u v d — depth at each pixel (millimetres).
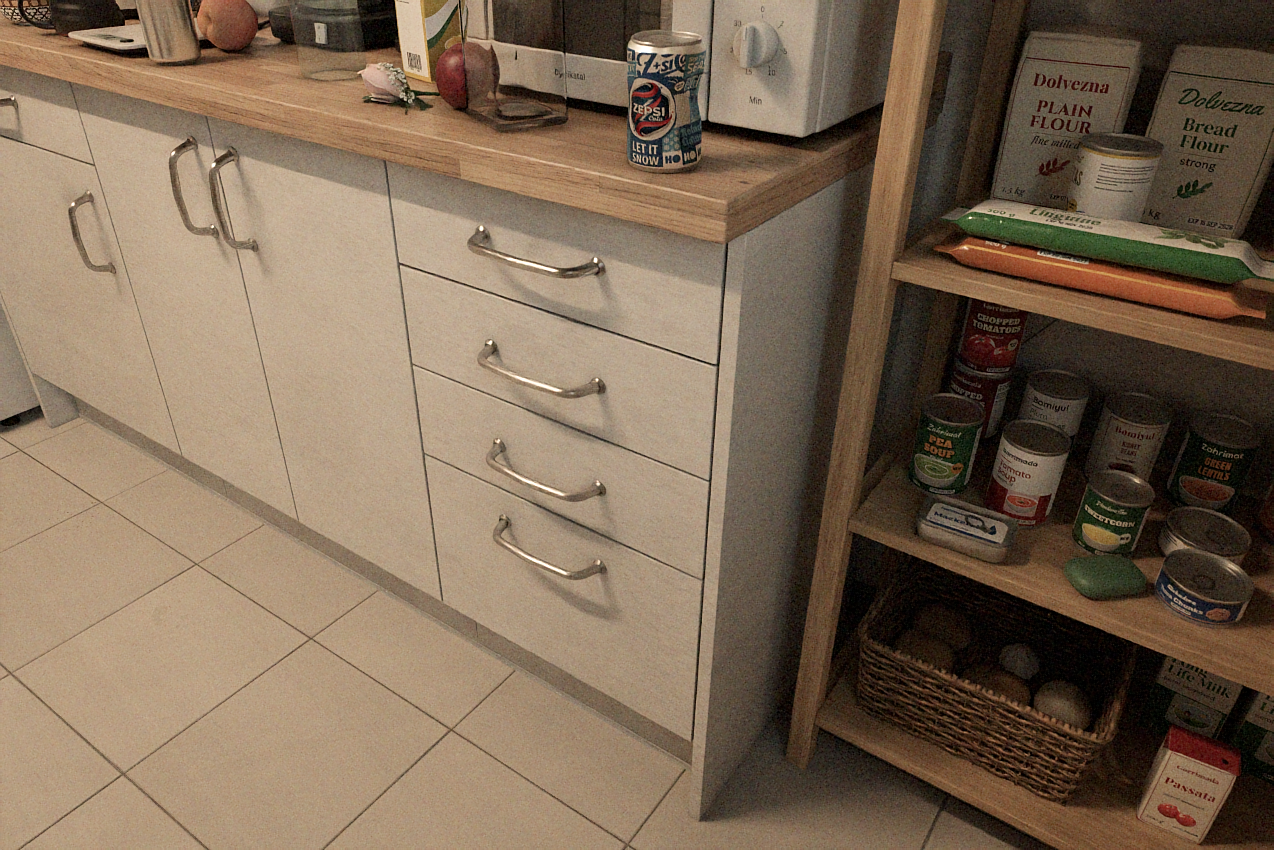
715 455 963
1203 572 976
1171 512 1063
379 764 1351
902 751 1238
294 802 1295
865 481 1203
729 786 1326
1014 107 1020
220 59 1278
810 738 1313
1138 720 1283
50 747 1370
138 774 1332
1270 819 1158
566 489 1130
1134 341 1174
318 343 1313
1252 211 982
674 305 908
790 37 863
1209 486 1088
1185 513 1066
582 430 1067
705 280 873
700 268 871
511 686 1481
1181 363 1153
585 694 1423
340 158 1108
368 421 1326
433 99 1087
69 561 1728
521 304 1037
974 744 1196
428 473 1293
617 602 1169
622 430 1028
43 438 2088
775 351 969
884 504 1130
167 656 1527
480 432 1182
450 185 1018
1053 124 1006
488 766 1350
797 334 1006
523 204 967
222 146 1240
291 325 1334
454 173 950
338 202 1147
